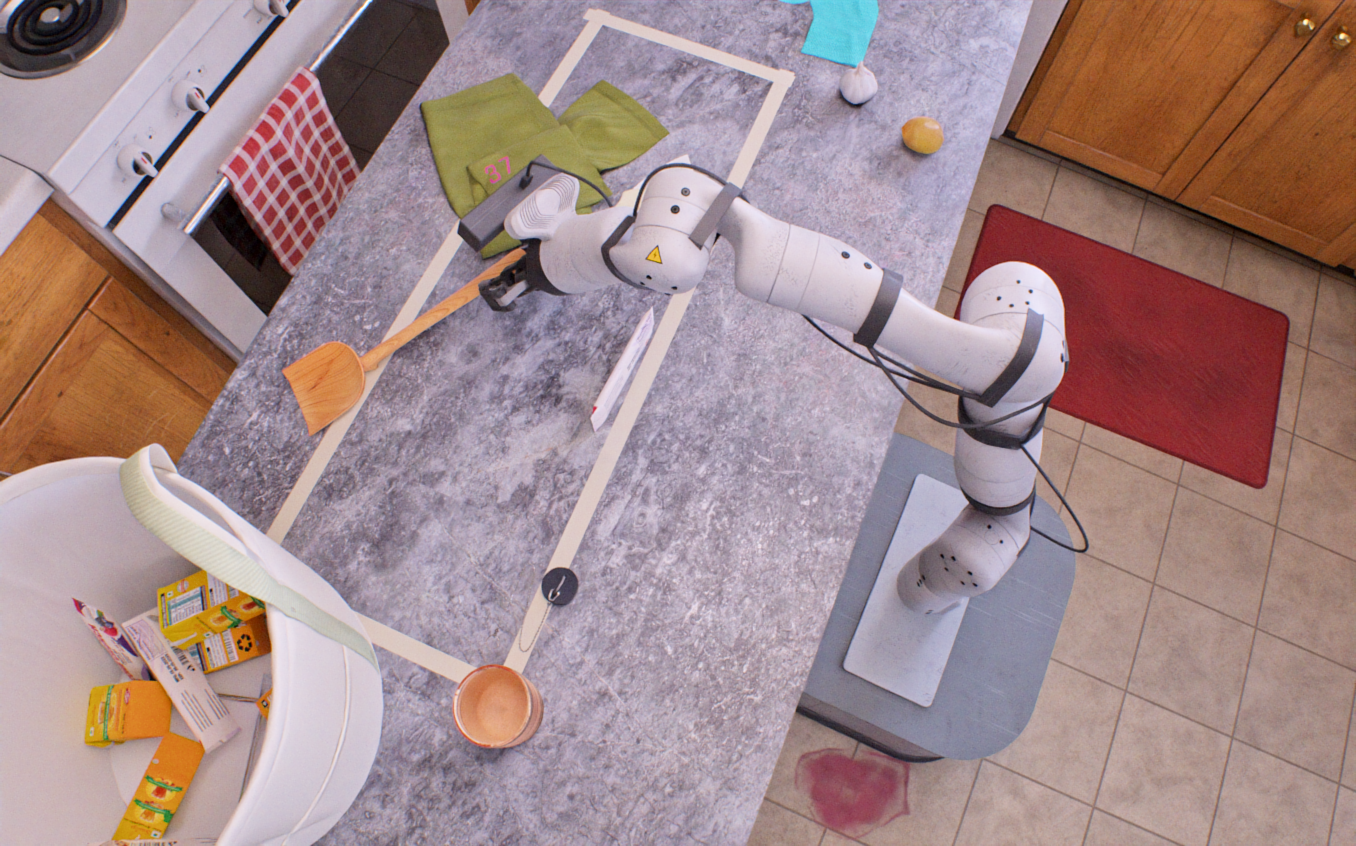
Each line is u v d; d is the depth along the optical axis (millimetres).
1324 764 1541
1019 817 1510
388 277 1024
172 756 744
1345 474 1753
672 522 920
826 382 981
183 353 1284
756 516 924
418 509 921
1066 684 1596
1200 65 1560
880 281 702
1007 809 1515
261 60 1122
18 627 713
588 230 771
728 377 981
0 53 969
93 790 777
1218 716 1574
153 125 1013
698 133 1105
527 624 879
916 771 1539
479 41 1161
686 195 696
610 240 736
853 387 979
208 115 1076
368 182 1074
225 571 555
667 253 687
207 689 799
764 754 836
